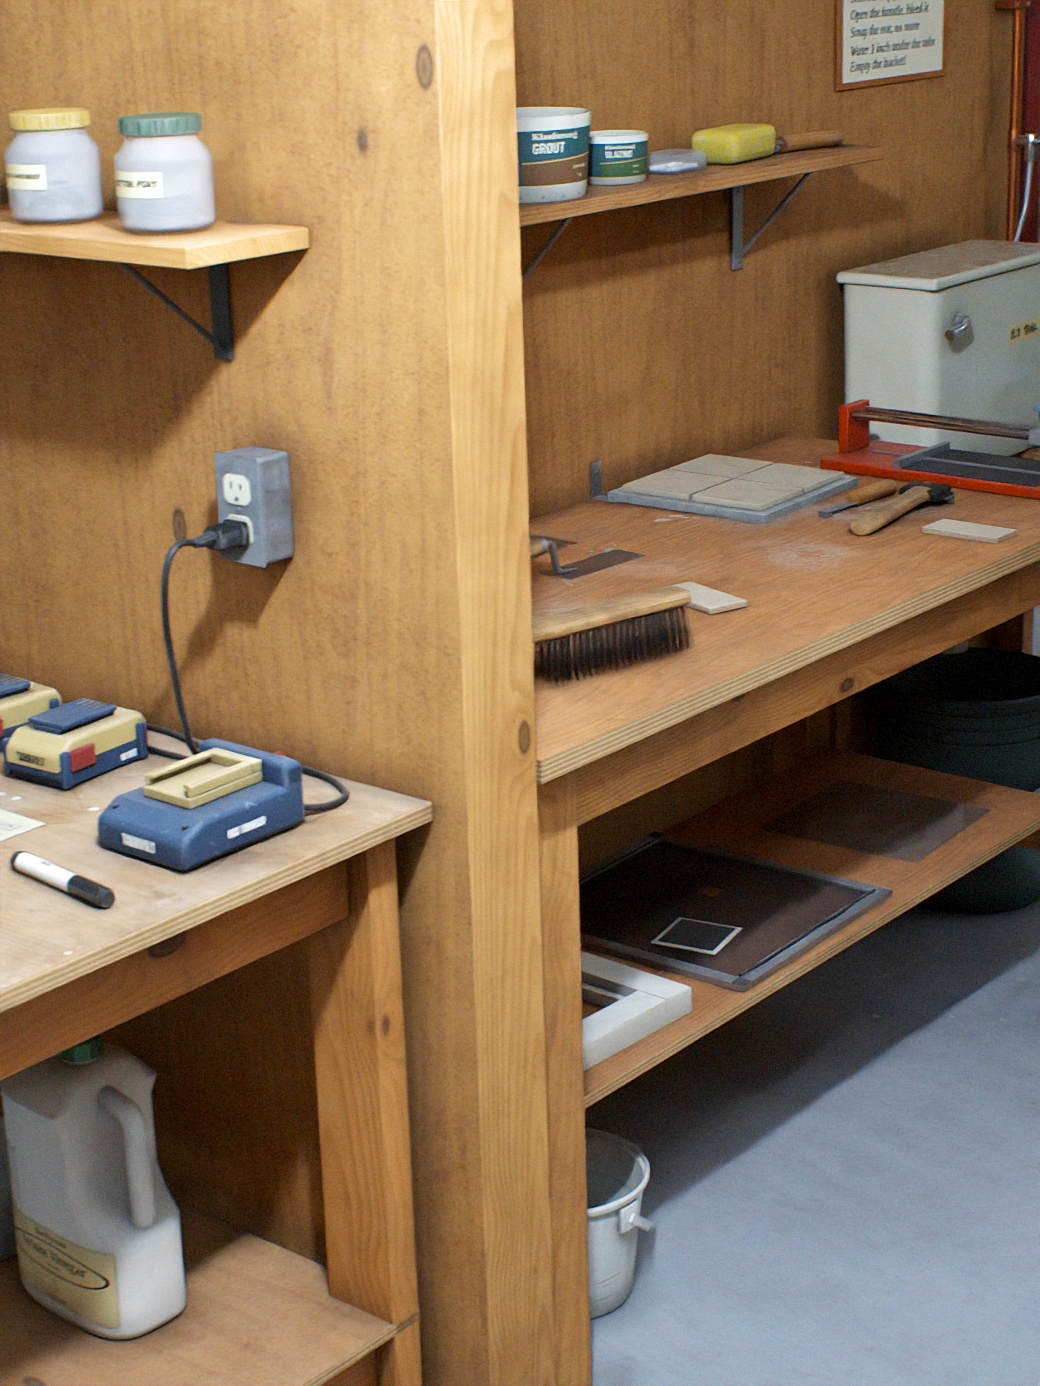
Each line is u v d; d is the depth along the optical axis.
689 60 3.367
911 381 3.667
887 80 3.754
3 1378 2.335
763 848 3.380
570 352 3.278
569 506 3.329
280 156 2.174
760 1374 2.755
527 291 3.186
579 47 3.181
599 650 2.612
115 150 2.311
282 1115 2.528
